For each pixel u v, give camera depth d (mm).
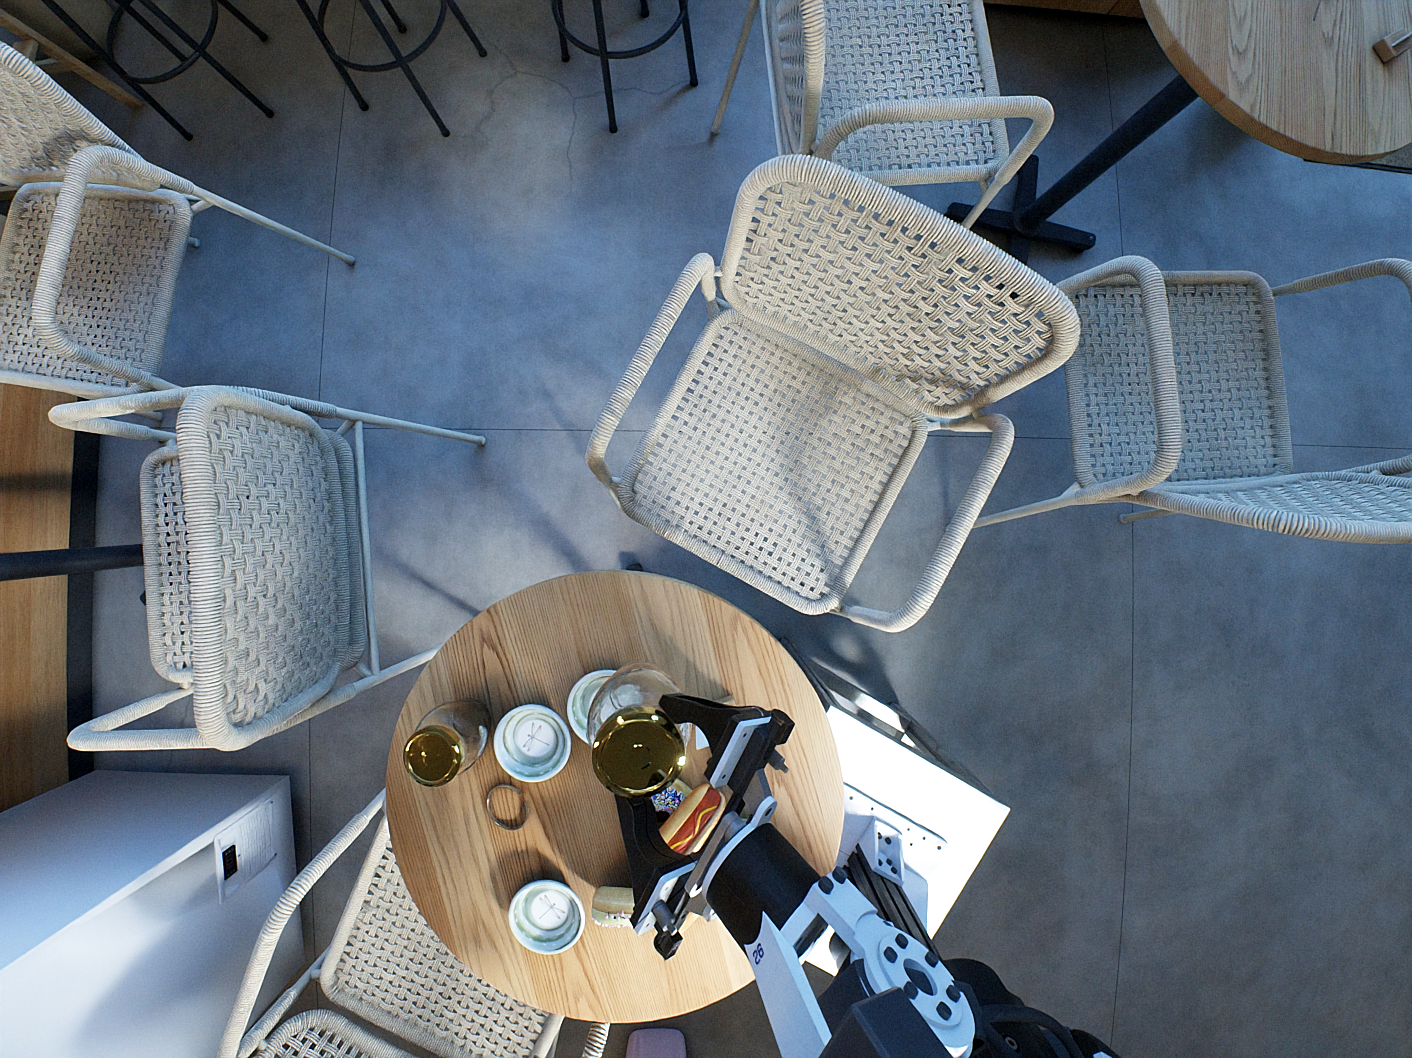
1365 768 1314
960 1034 182
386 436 1353
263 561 653
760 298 827
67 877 839
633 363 686
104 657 1330
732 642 595
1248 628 1331
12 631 1125
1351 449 1350
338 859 1309
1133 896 1303
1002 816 852
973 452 1350
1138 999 1291
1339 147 619
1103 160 1030
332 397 1357
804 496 912
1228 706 1323
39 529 1191
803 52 680
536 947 560
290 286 1370
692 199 1377
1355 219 1377
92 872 859
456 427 1354
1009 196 1378
